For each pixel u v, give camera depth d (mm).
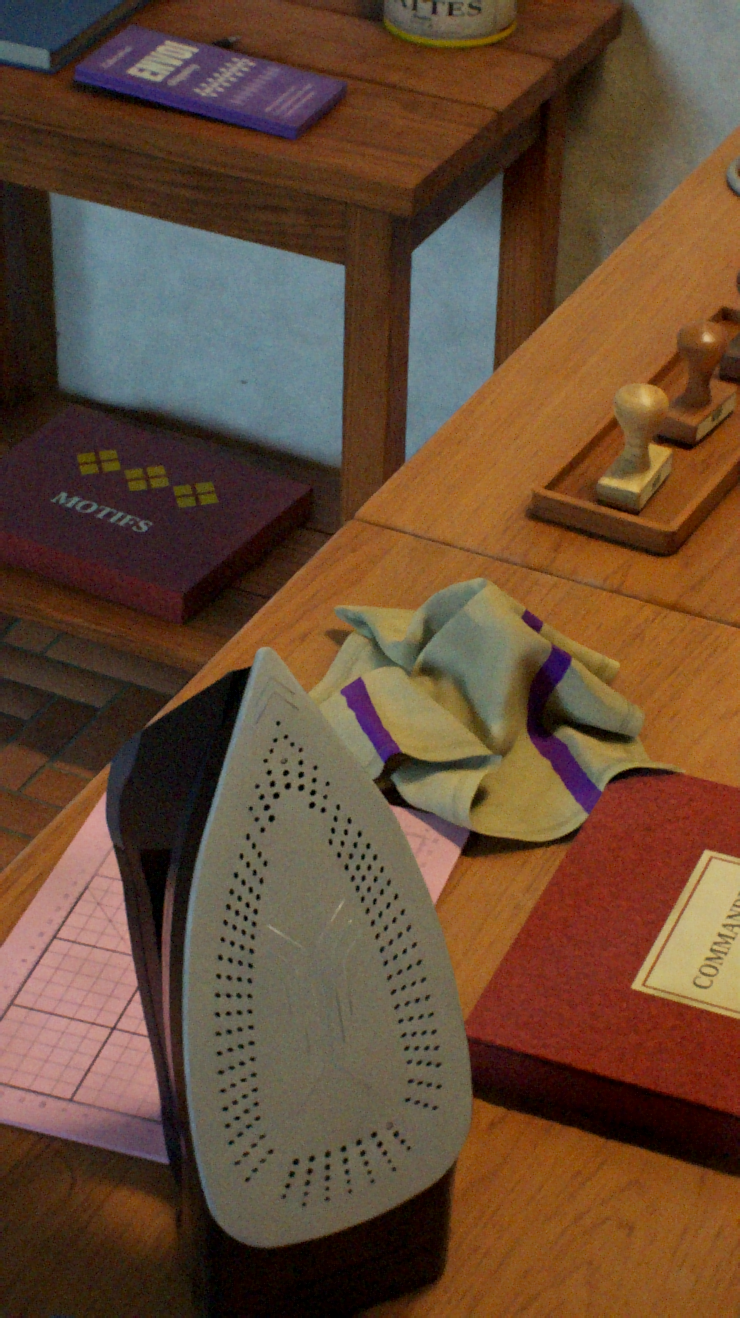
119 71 2590
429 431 3166
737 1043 1338
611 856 1446
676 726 1580
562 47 2709
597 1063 1325
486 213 2998
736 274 2003
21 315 3250
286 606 1665
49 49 2625
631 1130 1329
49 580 3002
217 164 2547
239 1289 1193
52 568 2996
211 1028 1145
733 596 1683
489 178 2730
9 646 3264
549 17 2765
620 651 1636
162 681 3214
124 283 3253
